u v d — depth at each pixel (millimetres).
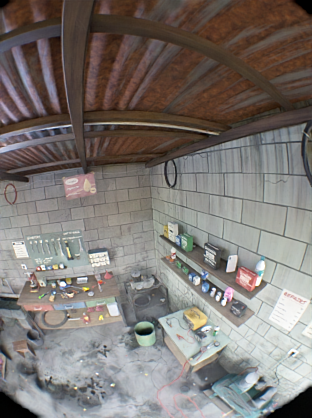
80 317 1913
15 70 207
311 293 429
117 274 2494
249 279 768
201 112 763
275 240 745
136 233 2538
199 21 172
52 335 1514
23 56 169
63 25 92
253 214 908
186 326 1328
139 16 166
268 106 591
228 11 118
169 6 137
